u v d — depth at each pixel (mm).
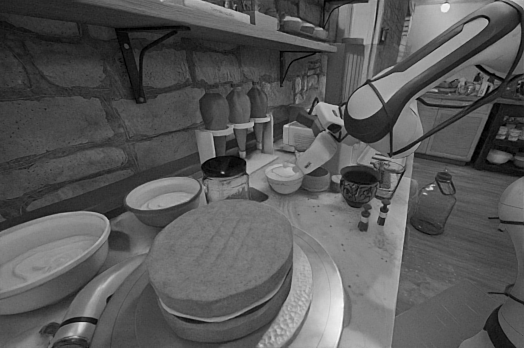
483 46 288
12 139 415
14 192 432
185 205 458
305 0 1199
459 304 542
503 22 277
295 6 1135
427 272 1518
